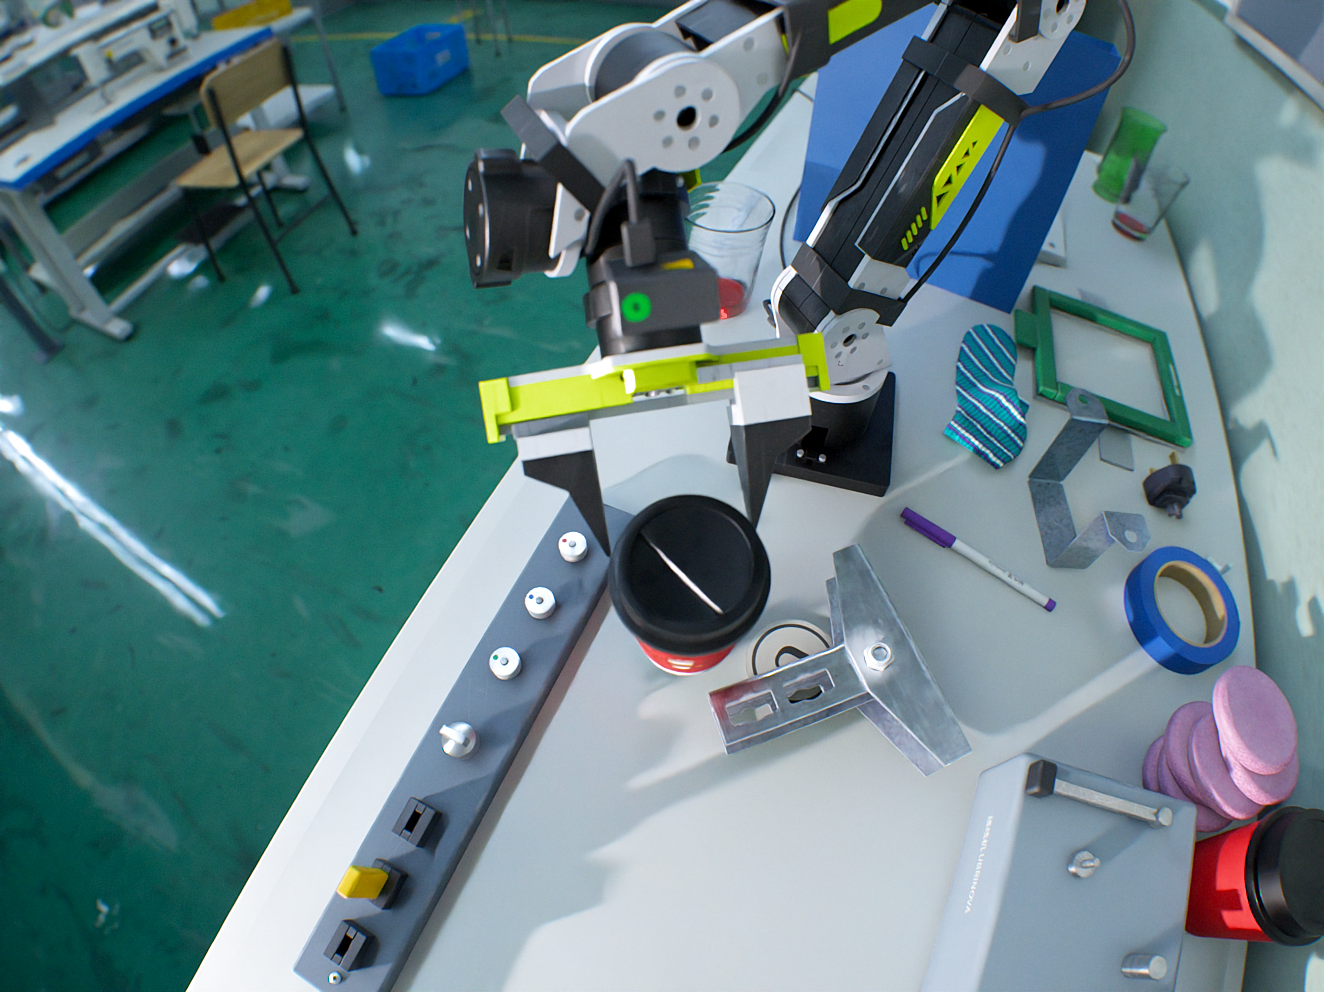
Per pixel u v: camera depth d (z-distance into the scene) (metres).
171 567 1.412
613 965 0.327
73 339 1.989
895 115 0.357
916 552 0.495
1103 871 0.284
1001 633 0.452
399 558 1.445
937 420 0.577
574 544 0.460
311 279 2.103
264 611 1.353
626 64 0.253
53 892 0.915
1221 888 0.266
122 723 1.165
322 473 1.590
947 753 0.345
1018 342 0.622
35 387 1.835
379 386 1.773
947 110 0.323
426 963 0.322
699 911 0.347
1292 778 0.295
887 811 0.381
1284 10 0.488
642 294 0.238
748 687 0.389
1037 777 0.305
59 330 1.990
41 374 1.877
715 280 0.239
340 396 1.753
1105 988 0.246
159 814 1.057
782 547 0.499
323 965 0.300
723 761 0.403
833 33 0.249
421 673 0.436
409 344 1.876
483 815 0.376
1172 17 0.909
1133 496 0.527
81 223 1.875
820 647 0.447
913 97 0.346
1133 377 0.622
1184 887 0.271
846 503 0.523
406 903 0.328
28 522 1.480
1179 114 0.855
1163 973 0.228
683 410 0.582
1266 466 0.498
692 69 0.242
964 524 0.510
